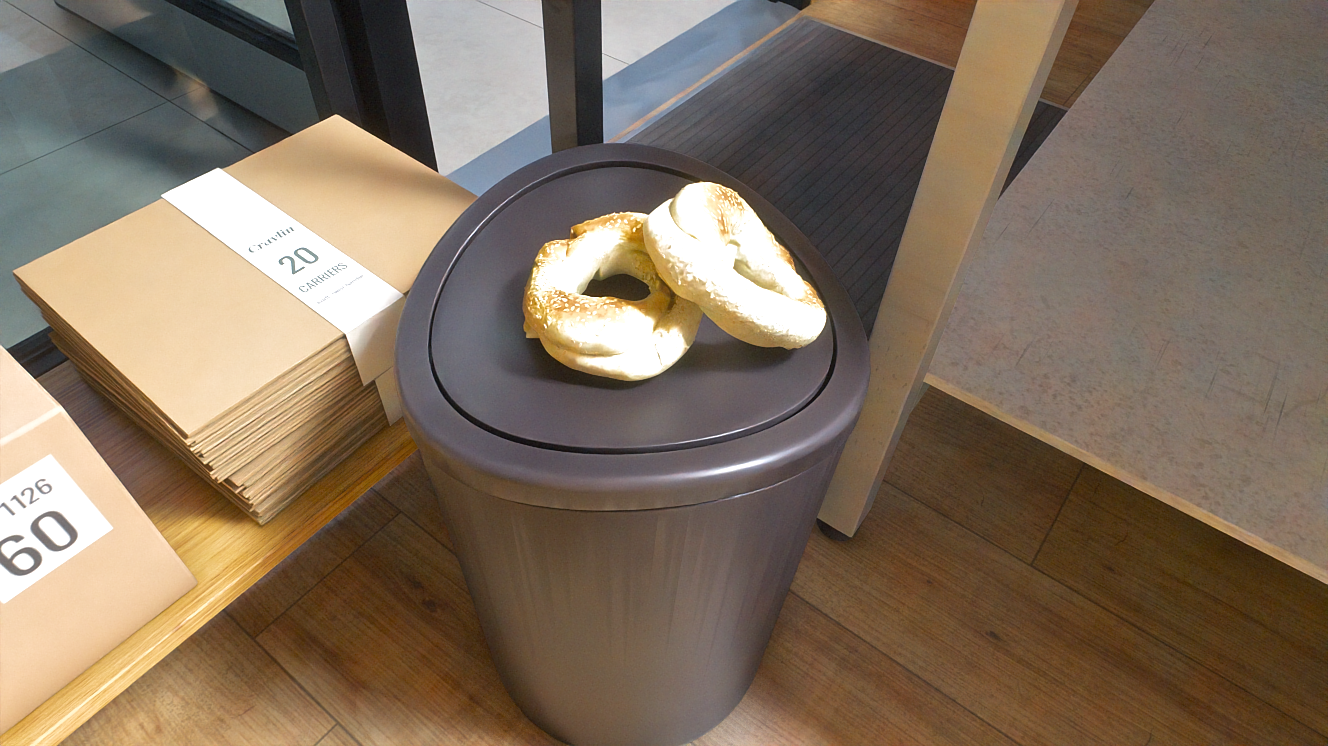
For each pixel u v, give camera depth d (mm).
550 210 556
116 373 586
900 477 935
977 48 489
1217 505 640
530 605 528
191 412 558
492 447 431
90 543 509
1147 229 866
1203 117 1017
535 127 1379
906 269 614
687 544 445
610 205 560
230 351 595
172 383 574
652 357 445
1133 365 736
